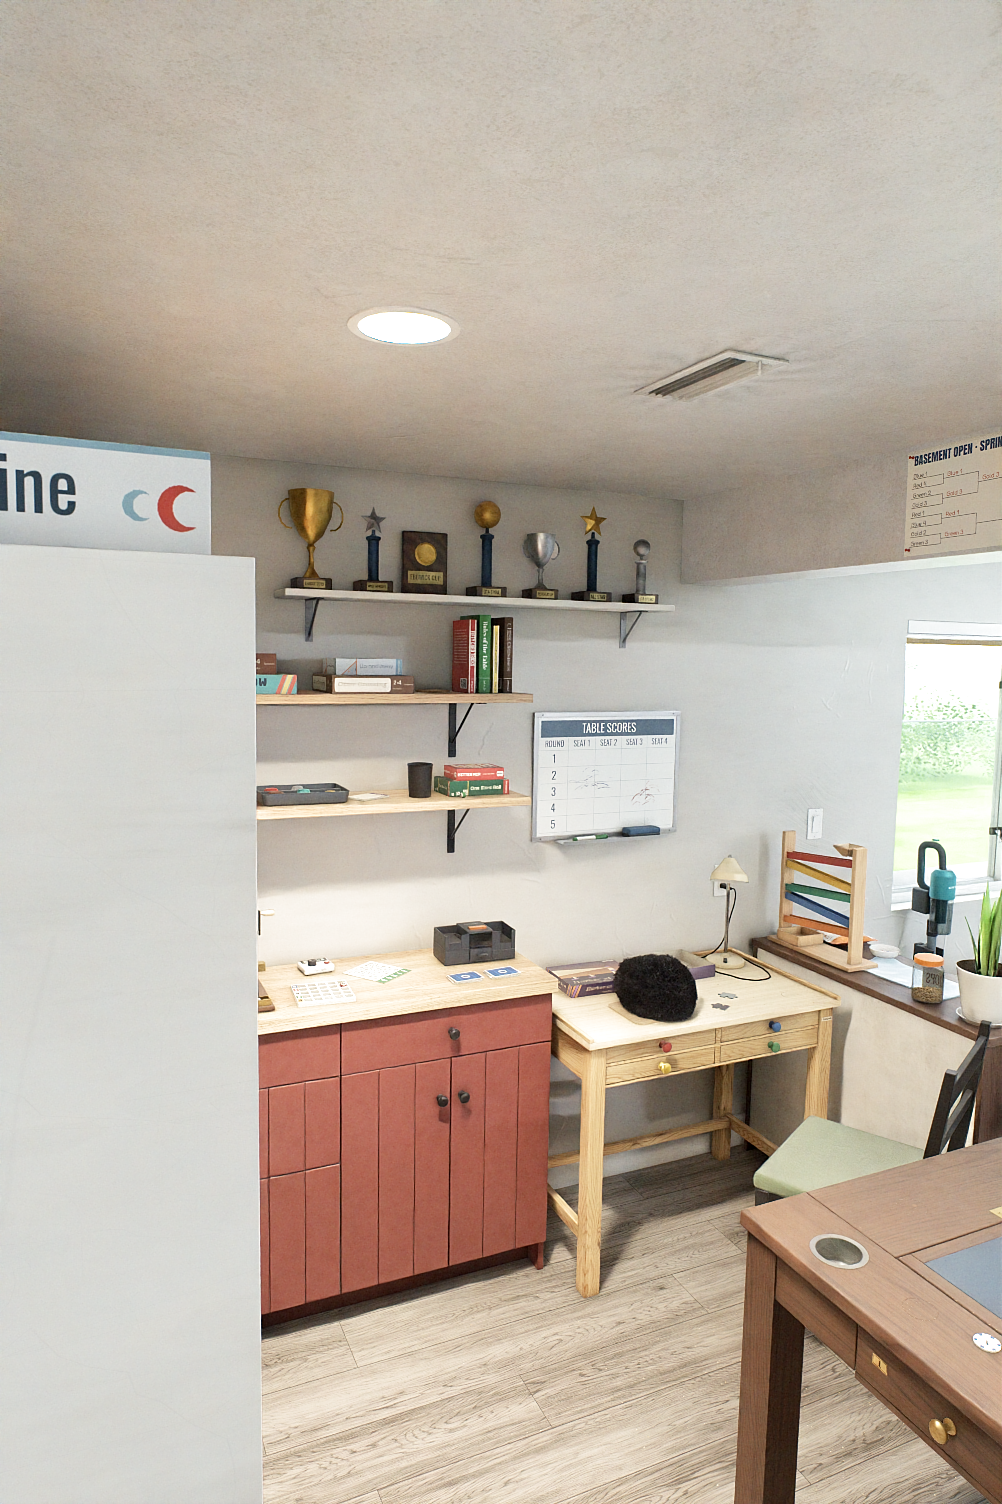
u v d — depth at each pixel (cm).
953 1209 183.1
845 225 115.7
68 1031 47.8
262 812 246.7
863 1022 298.7
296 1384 235.0
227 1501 53.5
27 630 45.4
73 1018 47.8
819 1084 297.6
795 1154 259.1
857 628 357.4
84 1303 49.3
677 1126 344.6
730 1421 225.7
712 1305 266.6
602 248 123.8
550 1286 273.7
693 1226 303.9
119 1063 49.0
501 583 296.4
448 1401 230.5
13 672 45.3
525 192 109.1
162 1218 50.6
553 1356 246.1
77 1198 48.7
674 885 334.0
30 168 105.1
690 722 330.3
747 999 295.2
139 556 47.1
